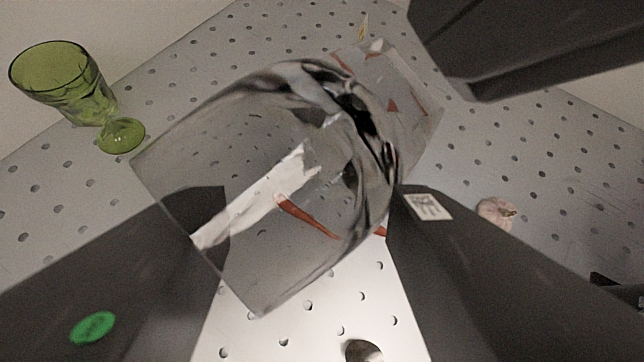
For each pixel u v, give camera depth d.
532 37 0.062
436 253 0.067
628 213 0.487
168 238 0.069
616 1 0.054
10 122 0.415
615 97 0.555
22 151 0.441
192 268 0.068
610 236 0.466
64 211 0.408
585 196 0.494
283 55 0.573
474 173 0.494
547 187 0.495
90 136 0.461
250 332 0.365
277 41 0.588
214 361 0.349
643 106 0.540
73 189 0.423
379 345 0.371
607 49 0.071
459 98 0.565
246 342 0.360
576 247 0.444
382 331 0.379
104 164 0.443
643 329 0.050
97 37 0.447
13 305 0.051
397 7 0.668
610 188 0.506
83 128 0.466
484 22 0.068
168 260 0.062
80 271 0.059
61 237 0.394
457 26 0.071
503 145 0.525
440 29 0.075
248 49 0.571
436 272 0.066
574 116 0.571
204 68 0.541
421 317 0.075
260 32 0.594
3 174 0.423
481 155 0.512
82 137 0.459
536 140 0.537
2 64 0.374
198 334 0.072
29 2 0.363
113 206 0.425
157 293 0.054
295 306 0.382
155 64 0.535
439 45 0.074
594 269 0.431
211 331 0.362
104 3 0.430
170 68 0.534
